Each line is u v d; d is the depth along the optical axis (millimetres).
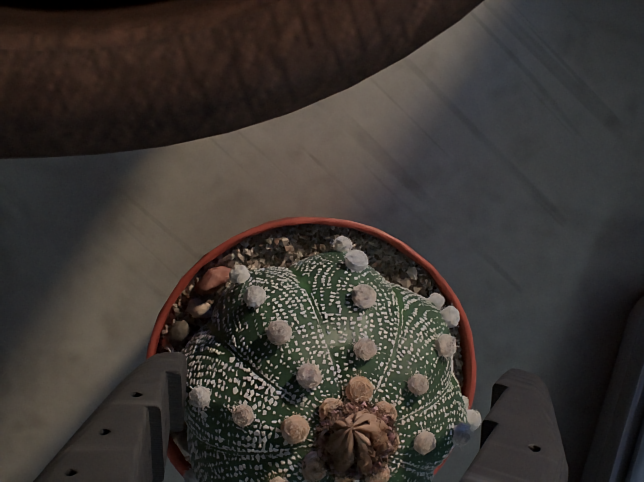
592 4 313
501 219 322
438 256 323
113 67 136
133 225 317
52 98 137
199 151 314
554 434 244
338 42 136
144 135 139
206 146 314
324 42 136
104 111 137
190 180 316
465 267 324
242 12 137
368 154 317
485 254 324
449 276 325
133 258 319
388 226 321
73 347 323
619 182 322
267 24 136
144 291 321
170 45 136
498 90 316
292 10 136
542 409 249
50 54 137
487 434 247
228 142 314
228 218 318
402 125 316
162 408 250
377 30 136
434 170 319
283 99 139
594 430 336
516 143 319
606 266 327
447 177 319
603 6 313
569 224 324
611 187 322
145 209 316
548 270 326
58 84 136
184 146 314
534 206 322
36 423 326
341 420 232
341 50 136
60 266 318
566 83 316
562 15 313
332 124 315
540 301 328
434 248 323
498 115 317
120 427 242
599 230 325
